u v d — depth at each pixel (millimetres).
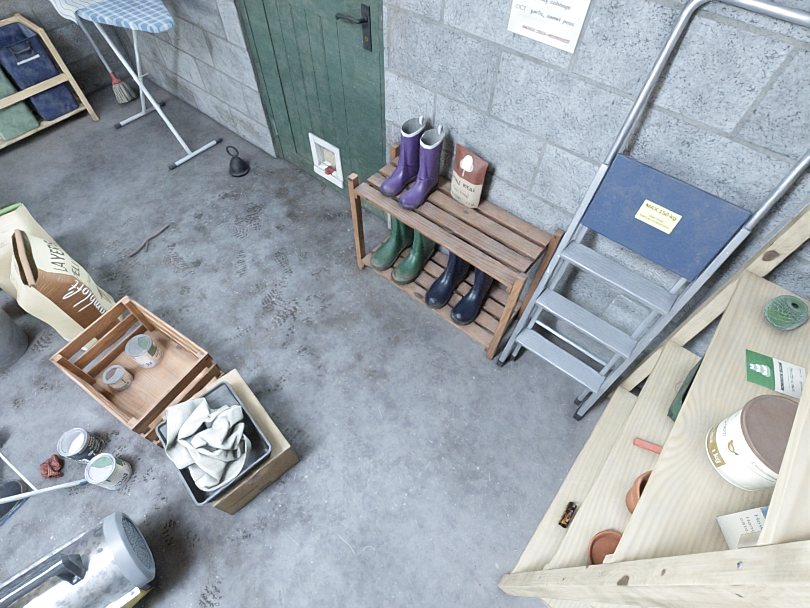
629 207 1200
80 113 2977
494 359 1926
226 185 2561
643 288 1309
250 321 2022
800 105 916
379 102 1814
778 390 898
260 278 2168
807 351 955
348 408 1787
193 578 1437
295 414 1770
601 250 1521
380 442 1709
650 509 766
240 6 1997
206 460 1358
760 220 1118
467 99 1479
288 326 2009
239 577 1442
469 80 1425
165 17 1937
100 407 1773
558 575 934
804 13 811
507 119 1426
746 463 732
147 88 3166
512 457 1682
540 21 1156
